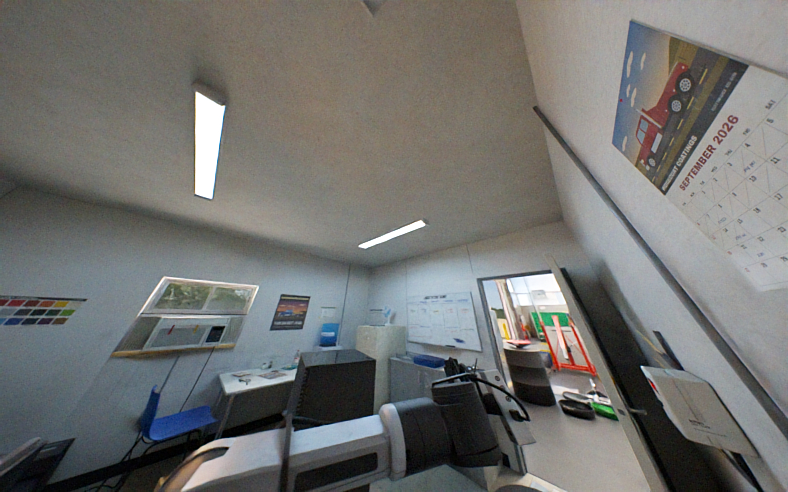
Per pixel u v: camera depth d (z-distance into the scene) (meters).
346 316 3.364
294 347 2.625
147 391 1.692
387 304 3.398
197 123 1.000
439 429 0.177
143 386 1.687
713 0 0.185
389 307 3.100
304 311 2.883
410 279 3.233
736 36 0.182
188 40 0.722
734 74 0.193
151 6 0.643
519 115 0.973
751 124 0.198
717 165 0.250
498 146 1.152
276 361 2.428
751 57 0.179
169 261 2.064
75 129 1.085
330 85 0.858
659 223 0.436
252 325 2.381
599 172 0.617
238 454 0.145
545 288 12.812
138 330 1.784
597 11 0.324
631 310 1.057
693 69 0.225
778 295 0.257
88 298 1.645
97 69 0.813
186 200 1.759
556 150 0.996
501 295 11.287
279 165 1.326
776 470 0.449
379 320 3.384
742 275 0.295
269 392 2.276
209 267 2.282
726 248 0.295
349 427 0.179
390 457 0.160
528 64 0.776
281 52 0.752
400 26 0.679
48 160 1.313
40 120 1.036
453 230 2.292
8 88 0.888
